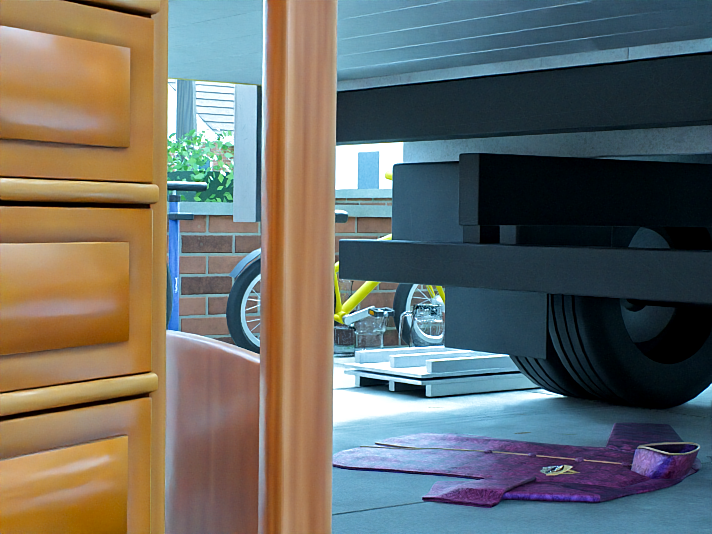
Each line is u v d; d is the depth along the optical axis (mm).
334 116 784
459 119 3085
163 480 765
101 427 722
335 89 784
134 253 740
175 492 925
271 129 784
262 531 797
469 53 2796
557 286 3024
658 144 3200
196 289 5294
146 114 746
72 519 702
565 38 2550
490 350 3866
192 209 5255
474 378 4278
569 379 4055
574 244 3492
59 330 690
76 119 697
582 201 3411
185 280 5265
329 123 782
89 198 706
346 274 3613
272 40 782
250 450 831
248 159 3577
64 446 699
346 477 2887
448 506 2607
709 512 2583
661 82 2640
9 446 665
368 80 3334
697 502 2673
